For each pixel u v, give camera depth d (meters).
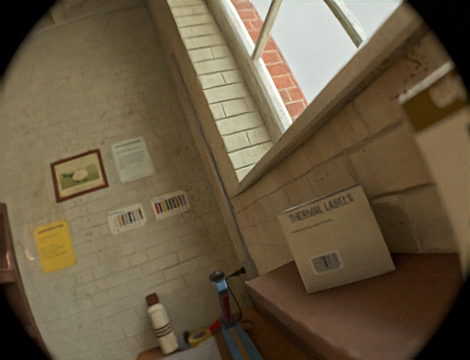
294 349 0.717
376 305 0.178
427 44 0.161
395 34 0.164
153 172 1.378
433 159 0.121
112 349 1.094
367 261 0.236
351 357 0.132
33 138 1.284
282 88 0.986
